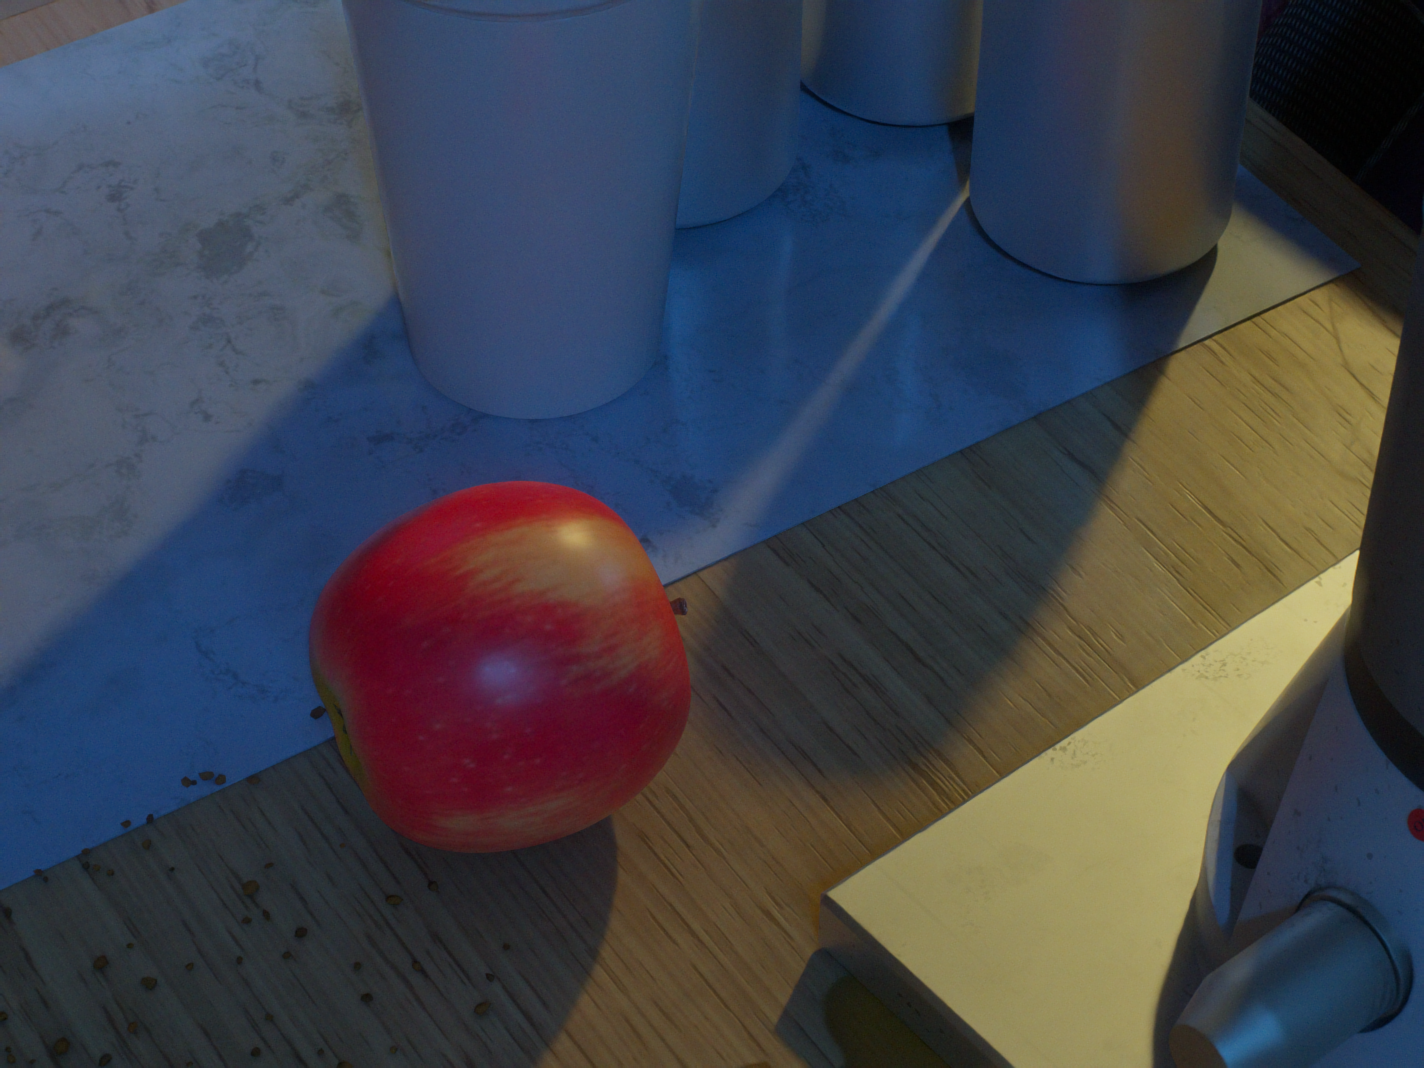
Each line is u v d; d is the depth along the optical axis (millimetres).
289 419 845
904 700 784
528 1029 718
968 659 793
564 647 704
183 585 806
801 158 917
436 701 702
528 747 705
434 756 705
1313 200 909
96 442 839
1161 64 827
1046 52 833
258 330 868
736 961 731
